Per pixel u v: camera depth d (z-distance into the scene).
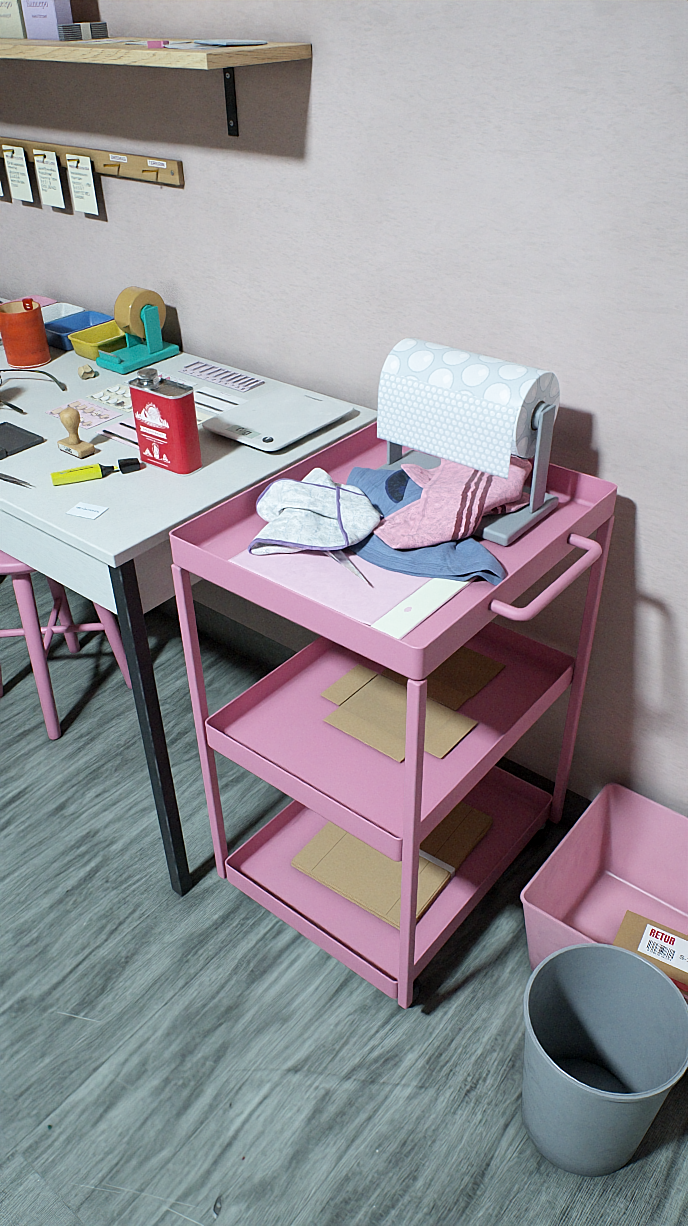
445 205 1.350
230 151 1.561
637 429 1.321
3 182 2.007
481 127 1.259
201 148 1.599
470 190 1.313
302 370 1.693
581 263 1.259
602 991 1.328
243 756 1.375
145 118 1.650
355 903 1.573
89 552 1.257
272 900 1.542
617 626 1.506
